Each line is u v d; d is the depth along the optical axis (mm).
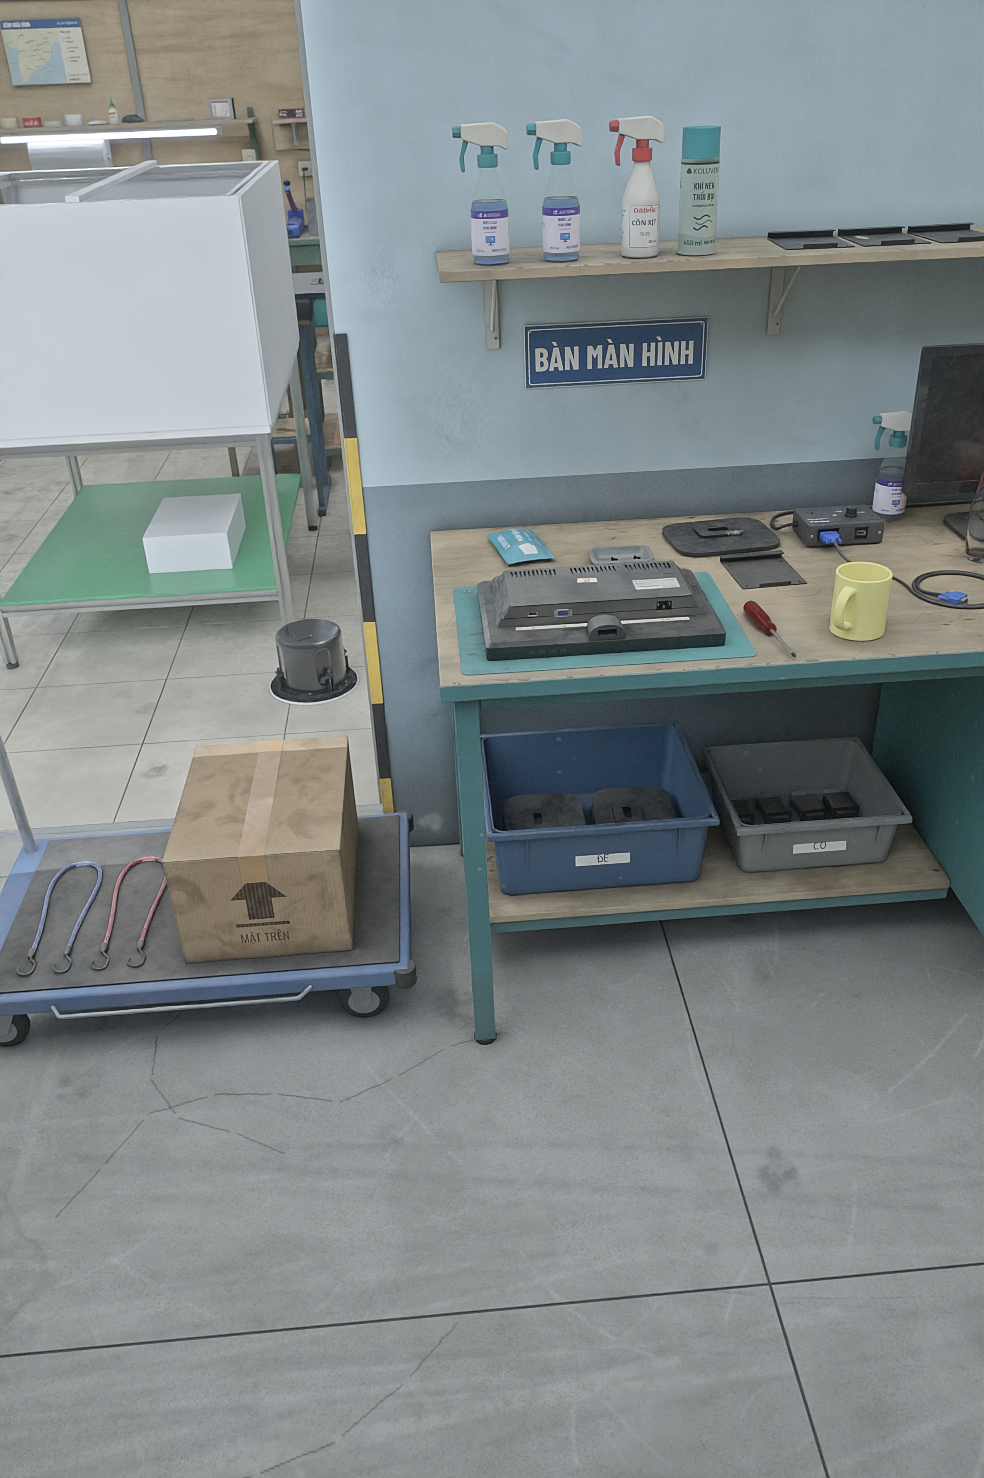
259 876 2159
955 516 2398
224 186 4157
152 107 6566
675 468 2429
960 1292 1803
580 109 2081
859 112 2119
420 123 2072
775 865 2431
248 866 2146
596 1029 2309
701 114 2100
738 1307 1793
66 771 3215
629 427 2378
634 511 2469
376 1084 2204
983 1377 1688
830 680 1937
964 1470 1579
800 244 2092
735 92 2087
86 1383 1722
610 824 2314
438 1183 2007
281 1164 2052
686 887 2407
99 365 3305
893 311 2303
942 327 2327
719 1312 1787
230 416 3406
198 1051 2292
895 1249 1870
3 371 3291
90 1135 2121
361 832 2610
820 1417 1646
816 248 2055
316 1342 1766
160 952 2281
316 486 5267
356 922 2341
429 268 2194
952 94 2117
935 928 2537
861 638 1937
